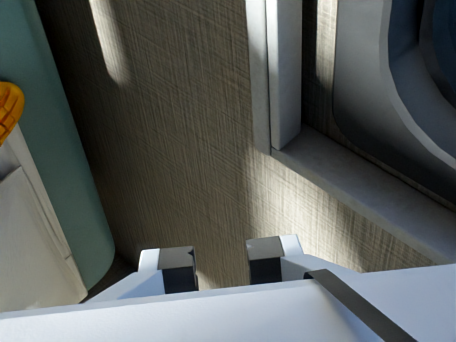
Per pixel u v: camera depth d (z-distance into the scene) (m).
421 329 0.128
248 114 0.670
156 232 1.058
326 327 0.131
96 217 0.950
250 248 0.192
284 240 0.195
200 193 0.858
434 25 0.489
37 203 0.844
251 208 0.784
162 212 0.990
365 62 0.498
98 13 0.767
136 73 0.788
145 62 0.757
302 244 0.749
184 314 0.141
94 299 0.168
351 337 0.127
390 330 0.116
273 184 0.716
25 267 0.785
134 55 0.765
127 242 1.194
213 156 0.774
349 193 0.554
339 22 0.493
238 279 0.937
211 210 0.865
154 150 0.880
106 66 0.833
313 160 0.578
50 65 0.761
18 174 0.774
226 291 0.149
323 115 0.586
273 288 0.148
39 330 0.140
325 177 0.566
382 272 0.152
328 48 0.532
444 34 0.504
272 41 0.504
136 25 0.722
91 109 0.949
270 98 0.549
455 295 0.138
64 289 0.893
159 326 0.137
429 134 0.505
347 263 0.705
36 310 0.150
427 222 0.531
